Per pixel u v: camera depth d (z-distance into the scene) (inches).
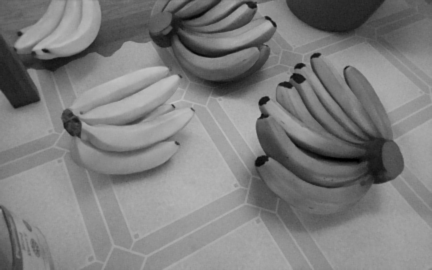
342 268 16.70
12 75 18.83
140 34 26.09
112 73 23.27
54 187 17.93
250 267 16.36
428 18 30.91
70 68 23.21
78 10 22.37
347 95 19.92
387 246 17.57
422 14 31.24
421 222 18.57
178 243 16.75
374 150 16.87
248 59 21.02
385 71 25.93
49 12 22.58
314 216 18.24
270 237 17.33
